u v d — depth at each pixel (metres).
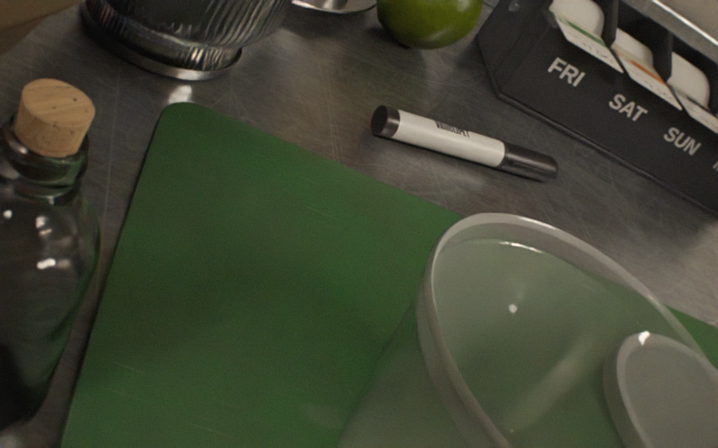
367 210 0.342
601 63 0.549
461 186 0.431
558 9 0.566
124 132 0.311
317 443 0.231
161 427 0.206
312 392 0.246
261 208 0.304
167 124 0.312
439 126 0.434
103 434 0.194
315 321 0.272
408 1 0.505
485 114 0.531
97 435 0.192
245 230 0.289
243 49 0.419
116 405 0.203
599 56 0.526
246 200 0.303
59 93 0.143
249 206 0.301
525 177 0.487
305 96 0.415
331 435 0.236
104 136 0.302
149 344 0.225
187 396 0.218
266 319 0.260
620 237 0.498
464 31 0.523
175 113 0.321
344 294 0.291
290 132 0.379
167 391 0.216
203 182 0.297
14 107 0.285
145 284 0.242
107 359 0.213
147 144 0.314
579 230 0.471
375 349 0.277
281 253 0.290
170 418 0.209
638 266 0.479
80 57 0.333
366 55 0.500
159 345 0.227
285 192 0.320
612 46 0.579
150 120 0.327
